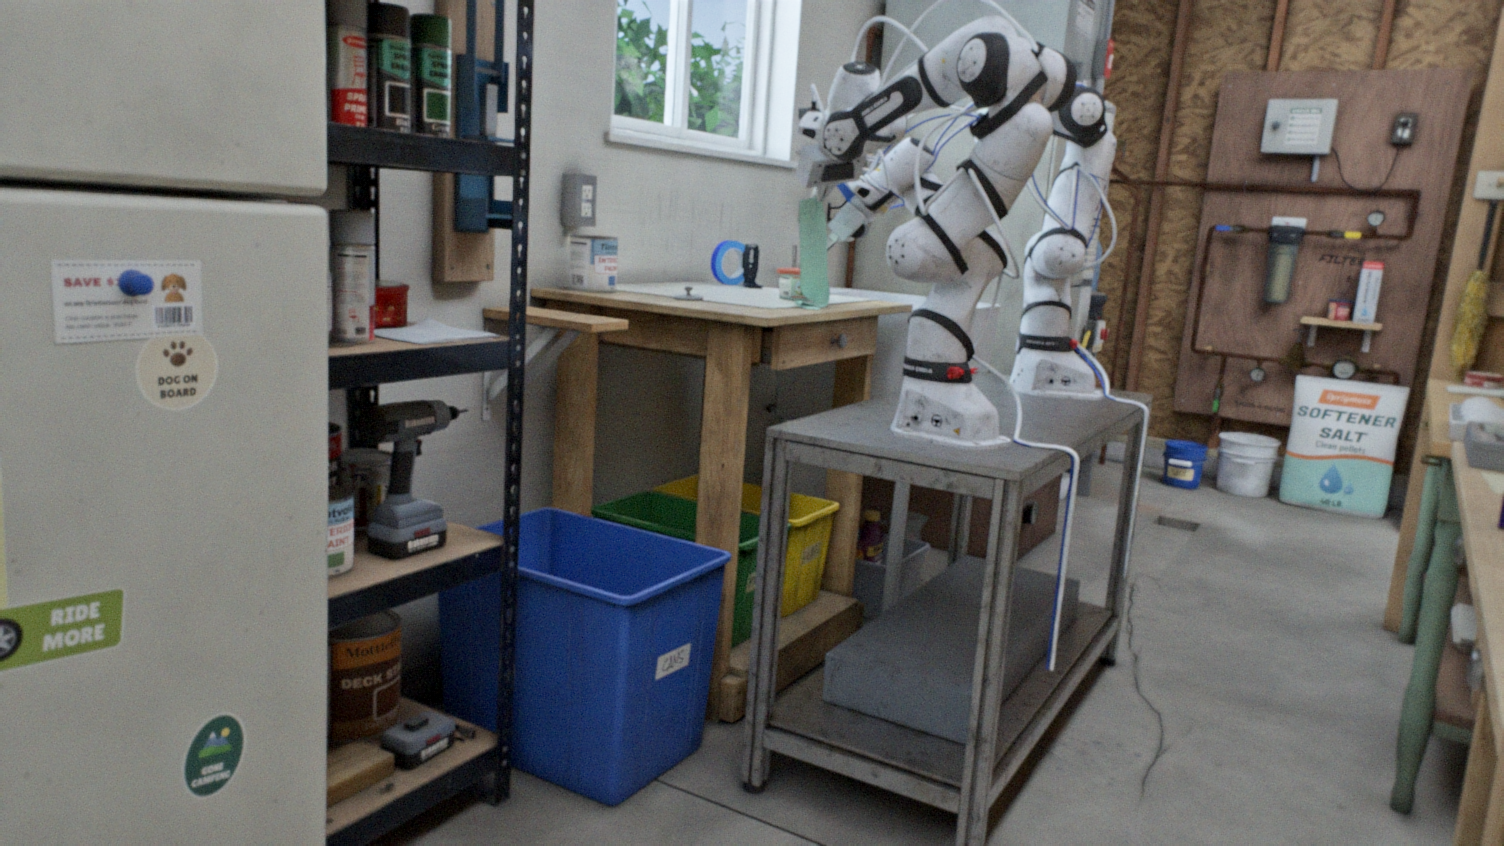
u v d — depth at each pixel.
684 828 1.992
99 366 0.971
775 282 3.434
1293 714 2.674
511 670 1.999
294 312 1.128
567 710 2.053
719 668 2.382
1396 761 2.250
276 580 1.160
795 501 2.894
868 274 3.813
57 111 0.913
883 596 2.989
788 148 3.381
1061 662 2.491
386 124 1.760
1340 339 4.931
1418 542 3.166
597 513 2.606
